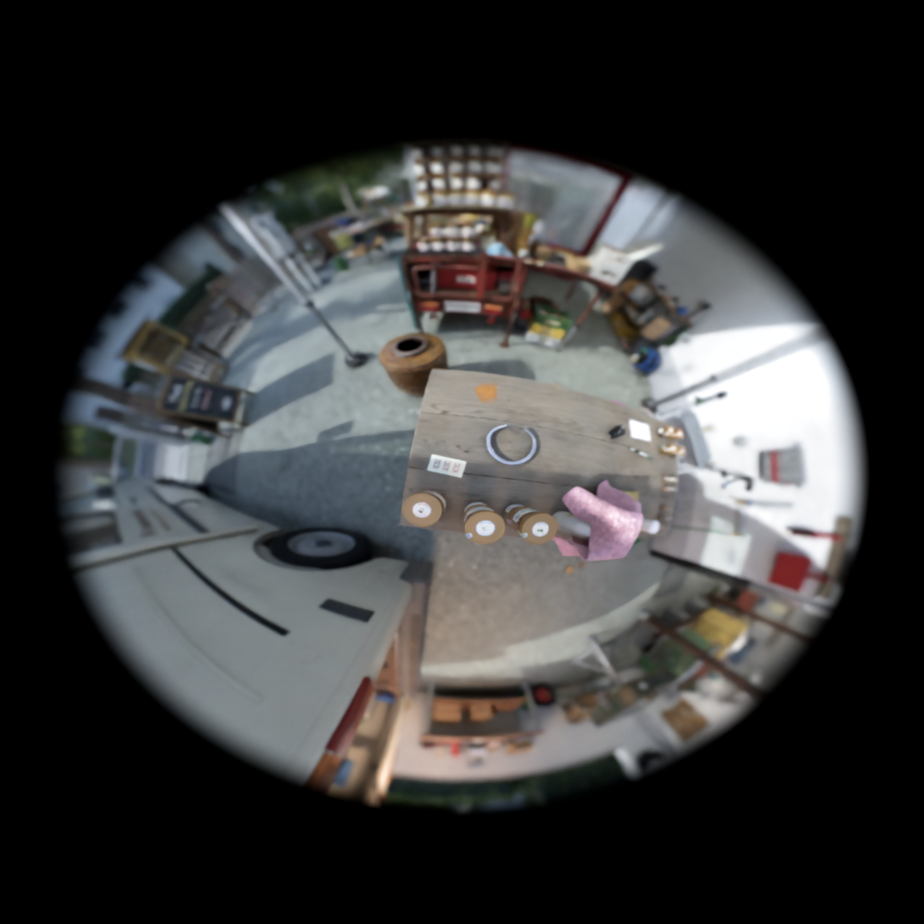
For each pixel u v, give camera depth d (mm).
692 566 689
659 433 432
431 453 437
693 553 703
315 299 1292
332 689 116
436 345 751
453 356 1218
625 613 1112
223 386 852
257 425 1196
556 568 1145
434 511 334
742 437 423
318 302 1285
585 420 442
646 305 818
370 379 1209
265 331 1271
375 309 1257
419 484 433
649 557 1142
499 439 439
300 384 1213
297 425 1193
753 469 371
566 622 1117
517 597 1134
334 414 1196
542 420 441
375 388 1205
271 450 1184
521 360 1218
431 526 429
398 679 559
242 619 177
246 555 436
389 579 625
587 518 289
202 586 183
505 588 1139
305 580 451
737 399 416
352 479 1173
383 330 1237
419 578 662
